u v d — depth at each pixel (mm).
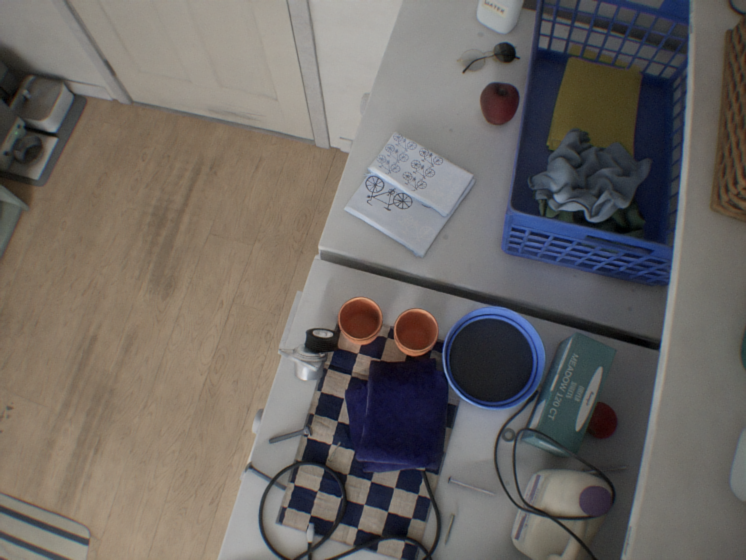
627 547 555
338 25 1577
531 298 1061
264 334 2050
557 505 796
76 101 2344
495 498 960
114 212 2197
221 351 2034
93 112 2336
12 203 2151
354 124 2062
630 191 990
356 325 1044
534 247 1084
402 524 949
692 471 570
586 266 1046
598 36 1236
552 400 914
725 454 573
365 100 1245
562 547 816
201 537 1850
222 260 2132
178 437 1948
